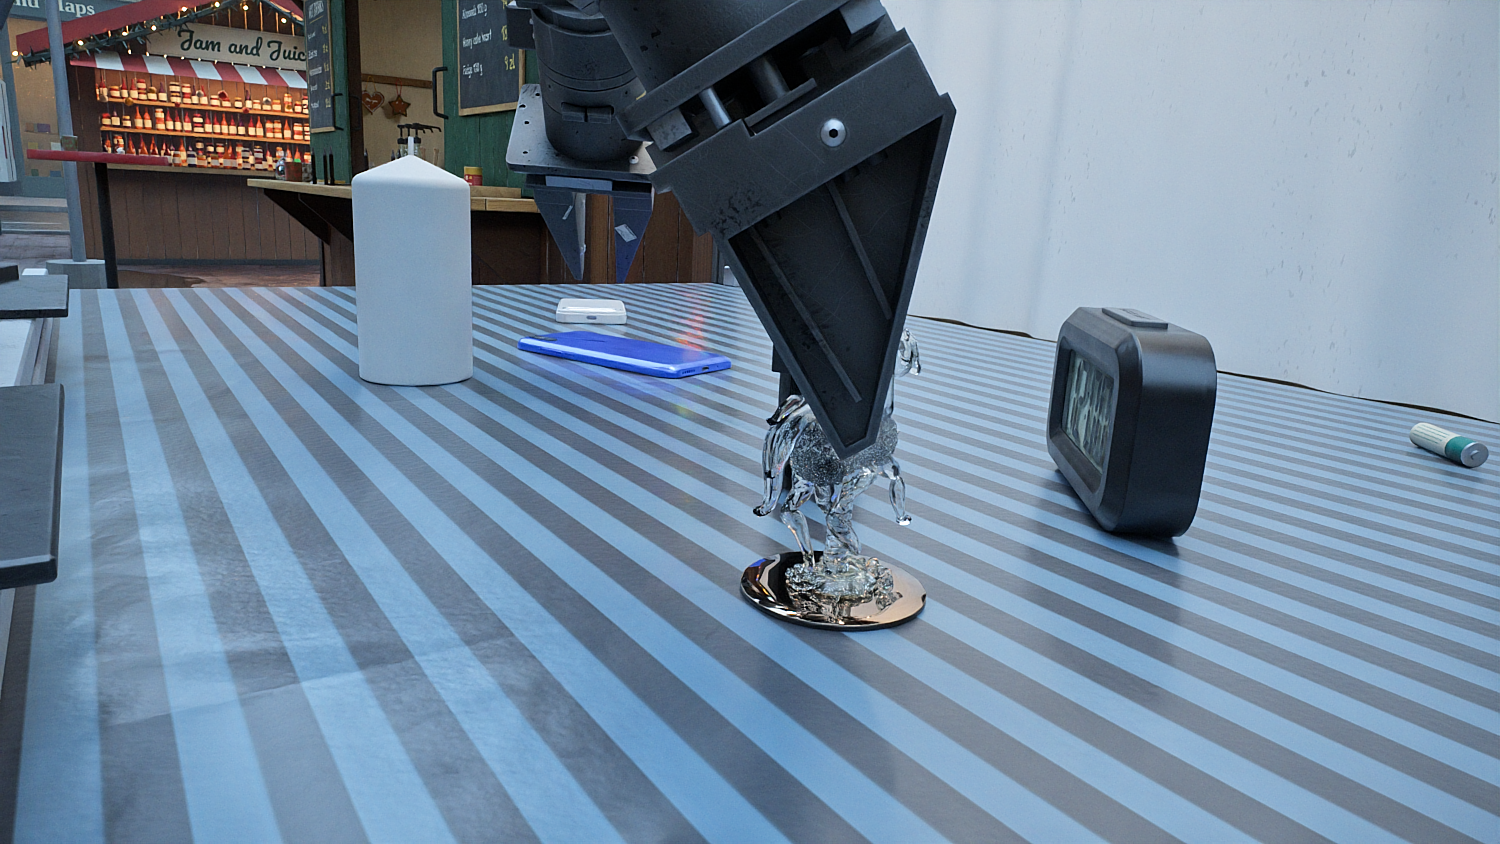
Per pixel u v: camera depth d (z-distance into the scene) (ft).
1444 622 1.017
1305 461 1.683
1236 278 2.607
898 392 2.114
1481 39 2.110
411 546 1.080
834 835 0.625
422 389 1.896
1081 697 0.820
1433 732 0.792
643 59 0.832
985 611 0.985
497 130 9.399
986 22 3.292
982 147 3.342
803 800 0.659
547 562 1.054
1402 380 2.298
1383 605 1.055
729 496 1.320
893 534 1.201
